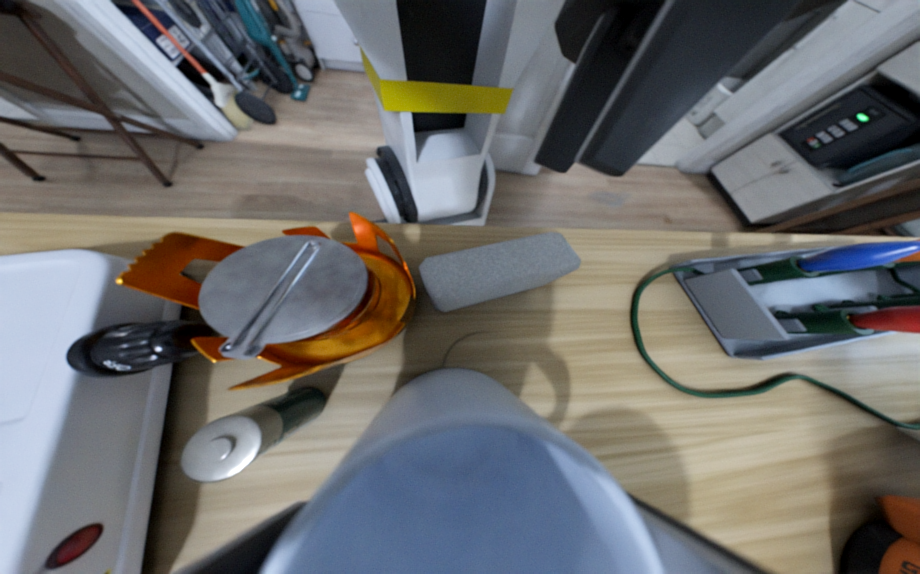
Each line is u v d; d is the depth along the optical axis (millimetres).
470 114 236
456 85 170
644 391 147
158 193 966
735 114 1502
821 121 1038
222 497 104
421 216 333
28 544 69
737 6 51
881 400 164
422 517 90
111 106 961
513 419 52
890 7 798
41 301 97
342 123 1304
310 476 110
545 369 146
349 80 1502
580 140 102
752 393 151
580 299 171
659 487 125
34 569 69
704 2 50
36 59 796
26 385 84
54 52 689
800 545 121
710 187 1458
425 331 147
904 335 193
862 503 134
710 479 130
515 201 1196
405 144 208
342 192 1085
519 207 1180
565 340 156
